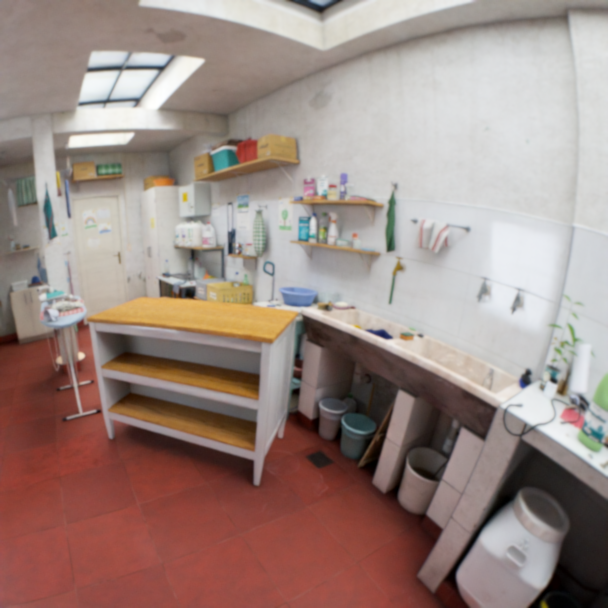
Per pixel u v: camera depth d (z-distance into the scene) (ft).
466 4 1.809
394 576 4.644
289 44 4.649
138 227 16.800
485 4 1.592
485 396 3.692
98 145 12.720
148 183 14.808
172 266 15.633
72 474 7.296
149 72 7.839
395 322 6.503
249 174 9.849
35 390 11.162
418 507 5.578
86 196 15.035
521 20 1.441
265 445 6.376
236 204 11.117
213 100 8.329
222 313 6.561
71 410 9.794
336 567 4.969
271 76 6.367
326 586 4.700
